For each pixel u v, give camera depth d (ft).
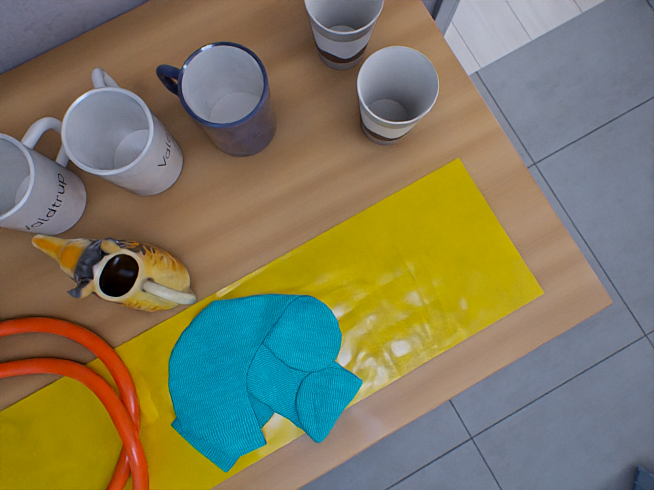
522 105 4.765
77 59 1.701
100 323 1.578
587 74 4.805
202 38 1.710
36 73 1.694
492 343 1.566
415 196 1.629
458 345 1.566
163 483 1.509
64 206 1.498
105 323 1.578
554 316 1.578
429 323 1.573
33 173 1.324
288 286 1.590
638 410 4.377
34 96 1.683
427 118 1.669
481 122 1.666
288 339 1.533
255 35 1.711
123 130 1.601
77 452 1.522
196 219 1.624
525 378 4.416
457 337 1.566
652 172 4.670
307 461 1.519
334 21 1.676
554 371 4.423
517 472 4.308
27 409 1.538
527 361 4.436
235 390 1.509
